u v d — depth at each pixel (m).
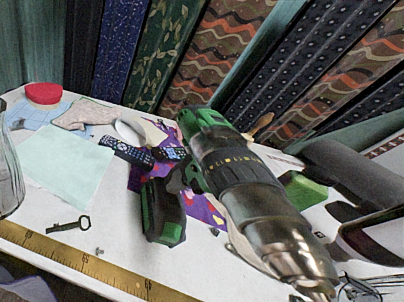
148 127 0.544
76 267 0.217
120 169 0.383
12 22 0.969
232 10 0.565
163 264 0.238
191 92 0.766
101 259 0.229
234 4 0.555
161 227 0.236
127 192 0.332
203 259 0.253
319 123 0.728
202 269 0.241
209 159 0.161
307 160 0.583
